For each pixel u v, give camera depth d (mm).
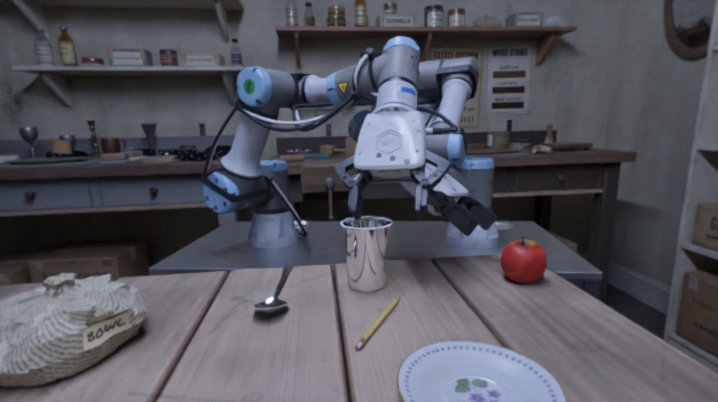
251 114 782
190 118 2233
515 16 2175
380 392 375
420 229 1122
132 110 2190
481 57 2350
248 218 2295
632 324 489
